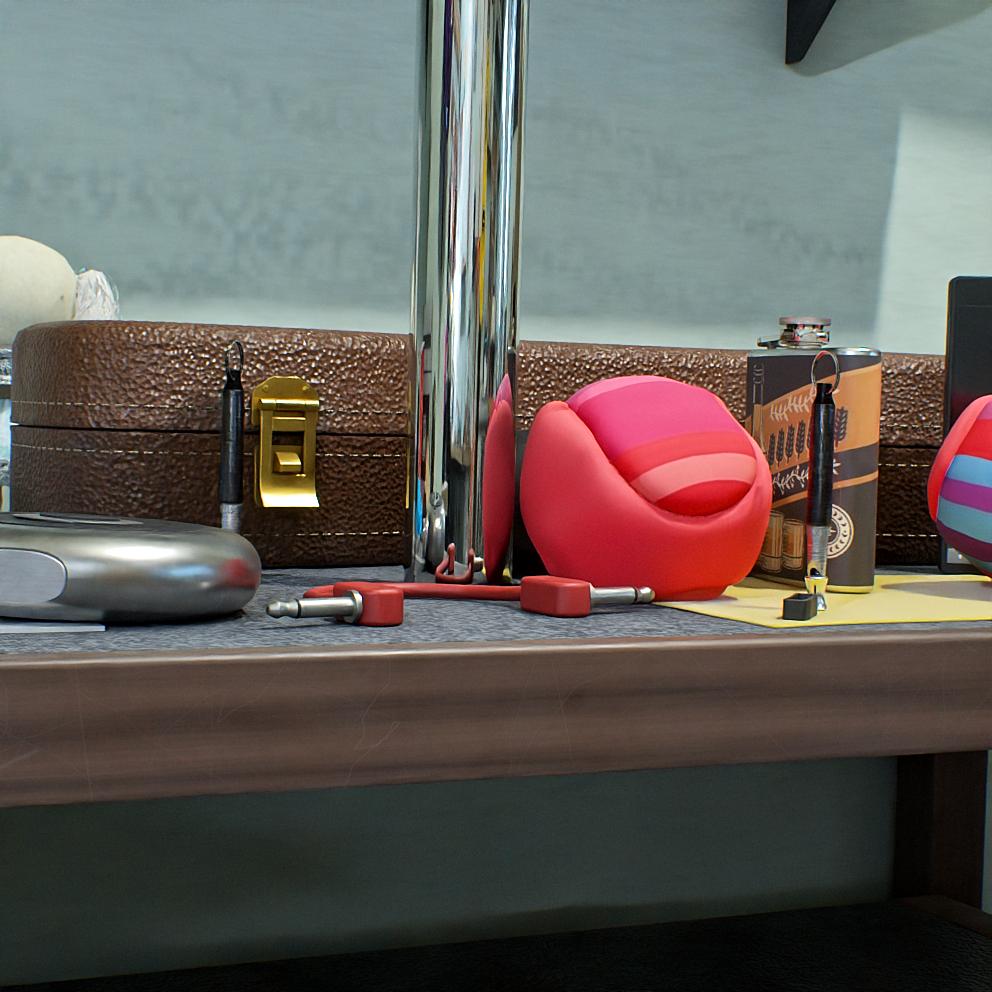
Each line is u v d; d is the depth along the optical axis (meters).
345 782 0.564
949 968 1.060
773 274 1.265
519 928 1.216
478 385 0.738
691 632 0.637
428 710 0.573
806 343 0.813
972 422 0.802
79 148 1.075
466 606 0.700
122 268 1.089
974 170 1.327
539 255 1.195
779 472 0.819
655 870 1.254
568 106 1.197
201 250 1.107
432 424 0.741
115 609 0.595
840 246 1.286
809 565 0.712
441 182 0.735
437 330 0.738
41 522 0.620
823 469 0.706
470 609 0.690
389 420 0.854
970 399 0.899
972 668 0.655
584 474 0.710
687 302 1.240
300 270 1.132
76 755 0.530
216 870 1.132
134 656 0.538
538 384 0.901
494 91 0.733
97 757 0.533
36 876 1.088
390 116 1.149
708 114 1.238
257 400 0.817
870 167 1.292
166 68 1.092
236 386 0.758
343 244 1.142
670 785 1.255
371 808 1.170
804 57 1.266
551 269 1.199
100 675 0.532
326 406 0.833
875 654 0.638
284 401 0.816
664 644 0.606
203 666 0.544
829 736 0.633
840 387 0.781
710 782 1.268
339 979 1.008
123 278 1.089
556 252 1.200
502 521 0.748
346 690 0.562
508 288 0.743
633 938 1.102
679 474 0.703
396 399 0.856
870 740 0.639
